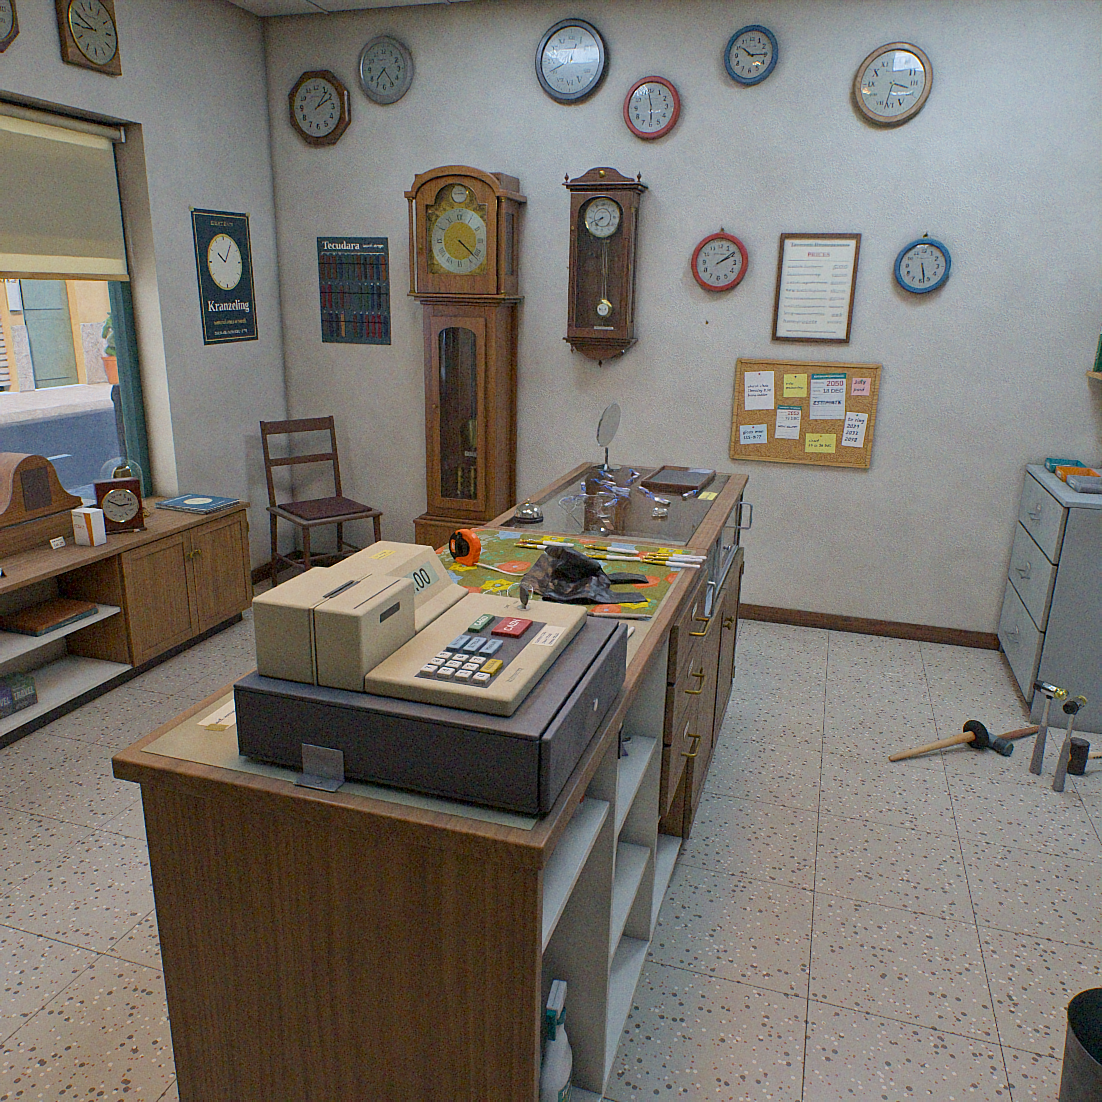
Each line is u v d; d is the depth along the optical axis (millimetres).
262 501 4733
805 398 4017
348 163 4385
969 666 3882
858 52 3613
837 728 3301
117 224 3762
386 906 1150
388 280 4479
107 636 3496
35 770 2903
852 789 2896
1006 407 3792
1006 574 3968
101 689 3429
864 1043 1914
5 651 3003
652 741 1897
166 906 1276
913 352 3844
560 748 1092
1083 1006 1662
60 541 3338
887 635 4191
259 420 4634
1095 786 2946
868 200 3743
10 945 2141
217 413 4314
